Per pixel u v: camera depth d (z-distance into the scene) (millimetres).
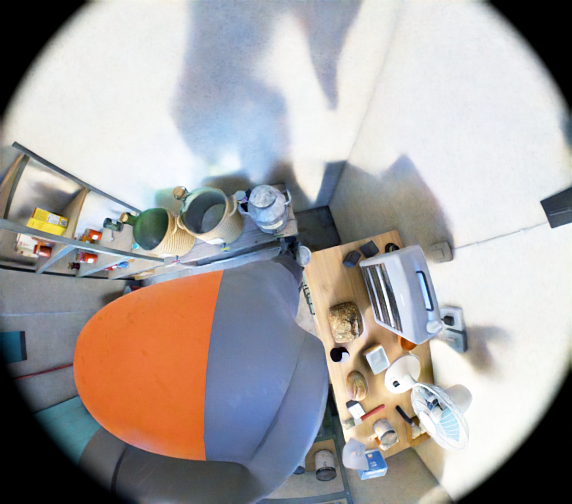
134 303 52
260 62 332
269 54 311
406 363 445
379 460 253
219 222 698
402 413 344
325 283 601
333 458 492
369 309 555
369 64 355
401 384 411
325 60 349
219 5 137
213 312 62
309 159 890
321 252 640
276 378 52
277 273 150
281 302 109
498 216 194
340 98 512
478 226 258
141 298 56
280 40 271
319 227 1596
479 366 214
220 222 698
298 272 222
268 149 742
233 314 66
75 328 572
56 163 241
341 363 498
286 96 479
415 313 304
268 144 709
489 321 218
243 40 251
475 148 207
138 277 1435
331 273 611
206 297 69
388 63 321
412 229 548
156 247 686
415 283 326
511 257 167
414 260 343
